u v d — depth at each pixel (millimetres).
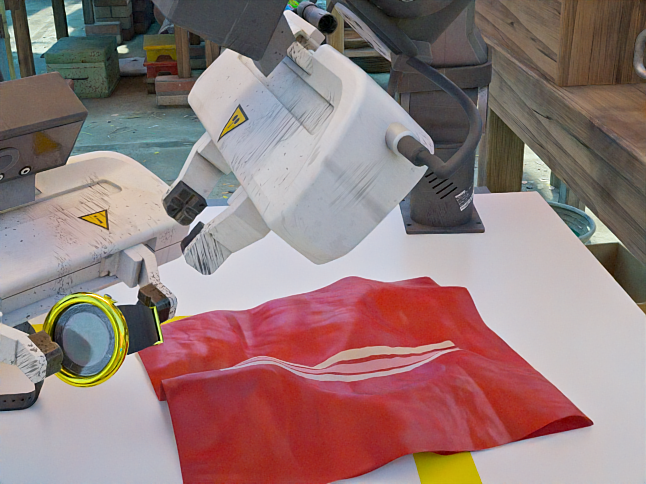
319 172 352
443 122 843
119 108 4344
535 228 883
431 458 547
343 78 365
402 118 368
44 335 443
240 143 423
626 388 614
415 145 342
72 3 7744
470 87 824
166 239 534
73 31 6418
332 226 363
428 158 334
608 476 528
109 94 4559
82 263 487
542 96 1165
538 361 650
